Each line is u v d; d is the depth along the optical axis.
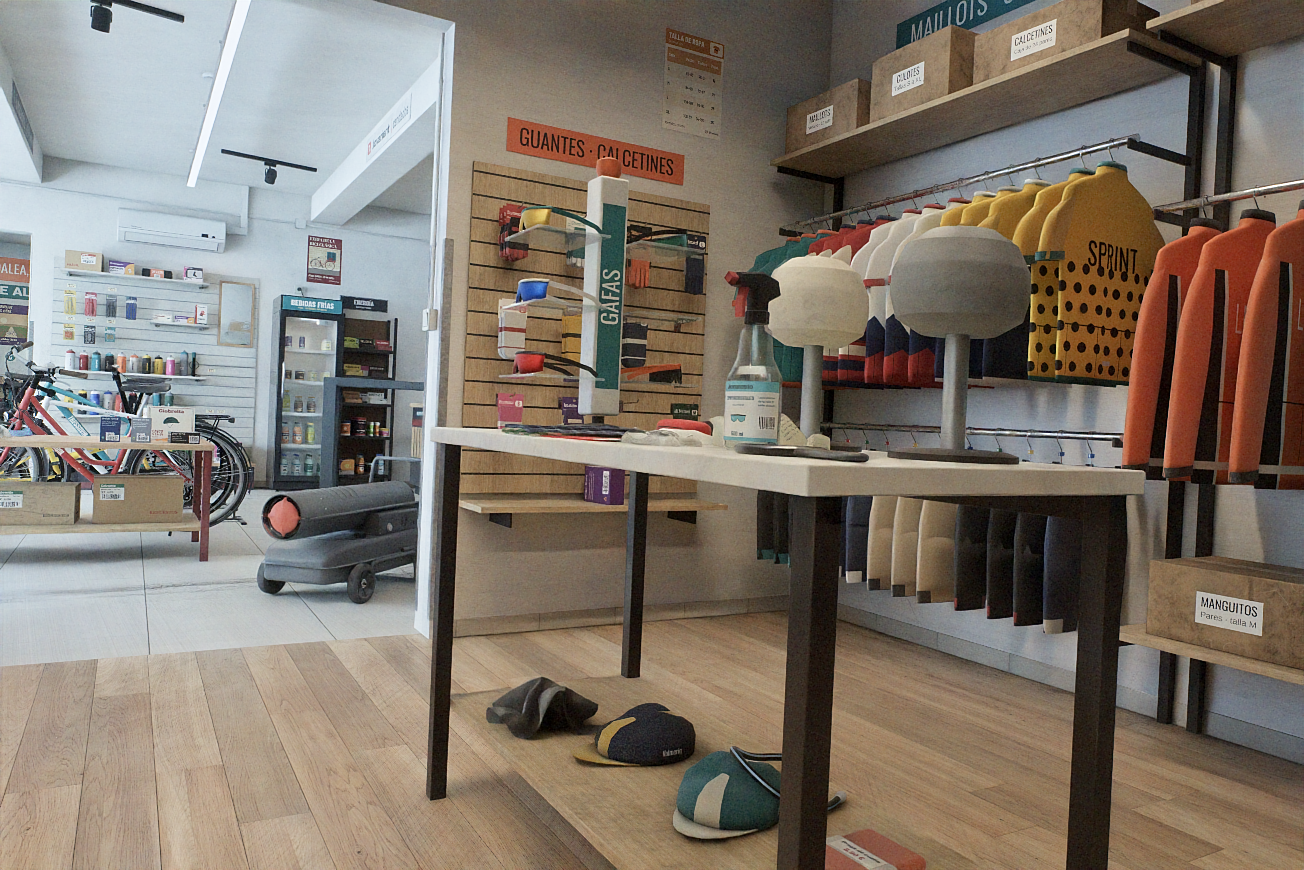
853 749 2.434
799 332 1.428
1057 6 2.805
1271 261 2.081
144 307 8.624
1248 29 2.488
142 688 2.678
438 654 1.993
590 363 1.973
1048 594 2.608
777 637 3.684
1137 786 2.263
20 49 5.698
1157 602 2.430
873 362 3.240
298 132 7.175
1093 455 2.688
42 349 8.248
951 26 3.164
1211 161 2.742
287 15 5.023
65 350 8.321
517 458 3.533
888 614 3.835
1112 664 1.167
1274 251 2.089
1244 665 2.184
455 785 2.083
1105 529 1.156
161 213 8.517
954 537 2.898
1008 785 2.232
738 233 4.045
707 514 4.011
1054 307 2.676
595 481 3.568
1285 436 2.109
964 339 1.216
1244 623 2.238
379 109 6.535
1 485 4.591
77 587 4.042
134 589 4.056
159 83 6.200
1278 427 2.102
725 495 4.056
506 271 3.486
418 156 6.768
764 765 1.511
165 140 7.563
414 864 1.713
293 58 5.644
